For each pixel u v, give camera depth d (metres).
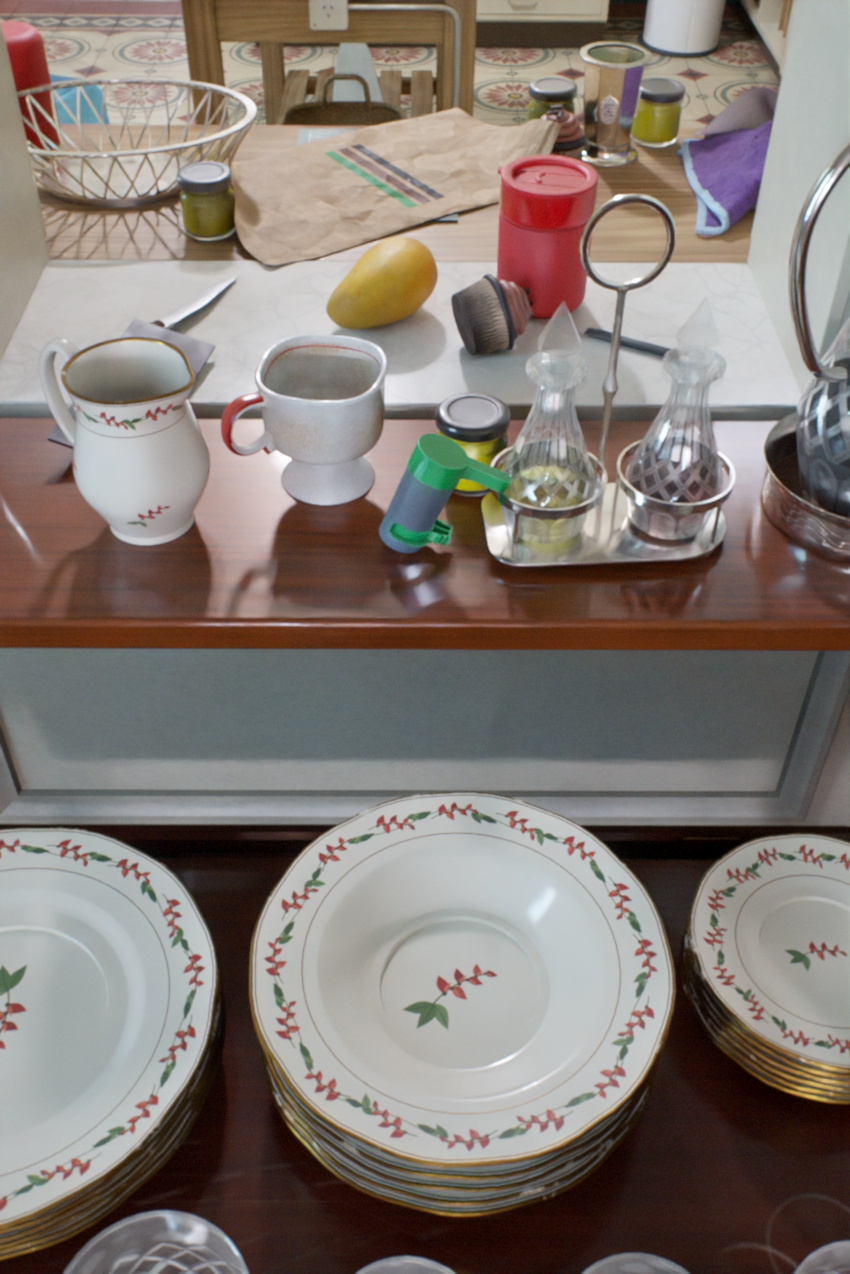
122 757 1.318
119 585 0.854
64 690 1.248
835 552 0.873
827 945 0.761
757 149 1.288
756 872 0.791
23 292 1.121
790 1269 0.664
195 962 0.732
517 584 0.858
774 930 0.769
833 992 0.738
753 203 1.272
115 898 0.769
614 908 0.721
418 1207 0.648
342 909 0.726
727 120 1.364
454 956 0.731
